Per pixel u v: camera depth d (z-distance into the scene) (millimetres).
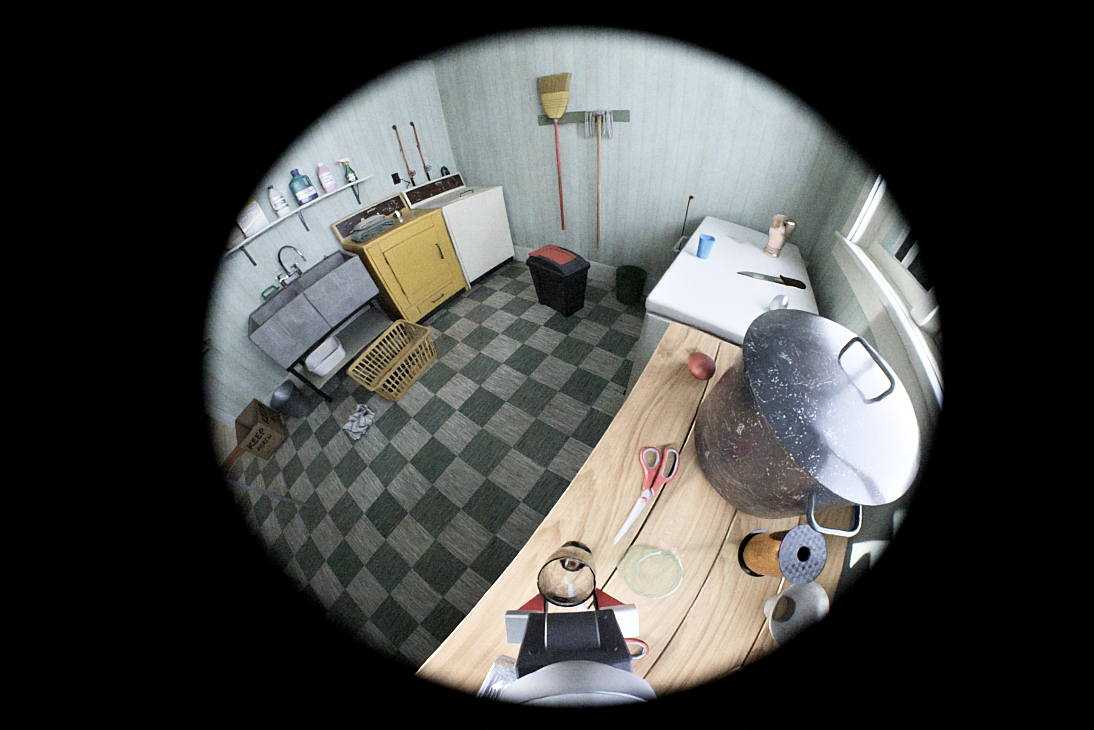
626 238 1879
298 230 1176
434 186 1880
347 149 1127
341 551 894
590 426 1424
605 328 1922
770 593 257
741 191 1152
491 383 1639
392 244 1445
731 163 1053
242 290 975
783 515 291
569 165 1585
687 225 1533
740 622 235
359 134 1118
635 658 216
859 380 219
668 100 919
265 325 946
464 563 947
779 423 230
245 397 1193
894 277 469
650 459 450
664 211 1543
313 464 1224
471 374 1693
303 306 1137
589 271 2327
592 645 88
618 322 1960
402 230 1453
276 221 904
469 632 251
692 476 421
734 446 316
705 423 415
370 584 805
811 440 204
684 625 250
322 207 1246
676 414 507
